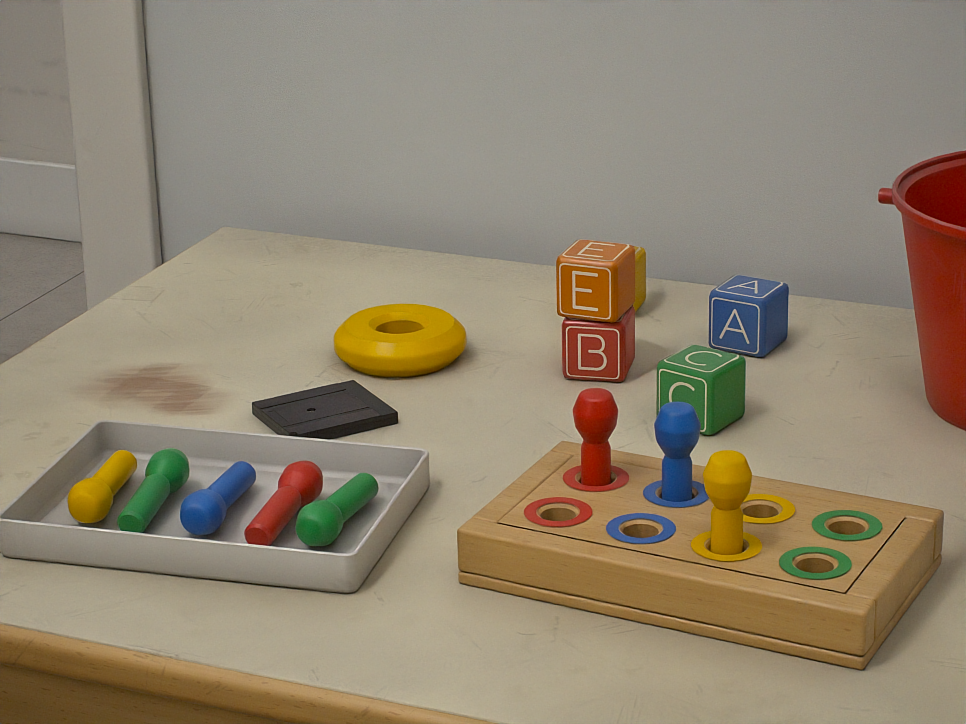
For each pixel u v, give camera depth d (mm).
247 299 1535
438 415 1350
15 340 2956
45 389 1400
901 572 1098
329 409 1342
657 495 1174
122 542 1170
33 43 3227
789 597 1071
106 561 1177
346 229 1679
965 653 1080
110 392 1394
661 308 1502
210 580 1166
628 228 1590
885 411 1341
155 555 1168
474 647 1096
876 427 1320
